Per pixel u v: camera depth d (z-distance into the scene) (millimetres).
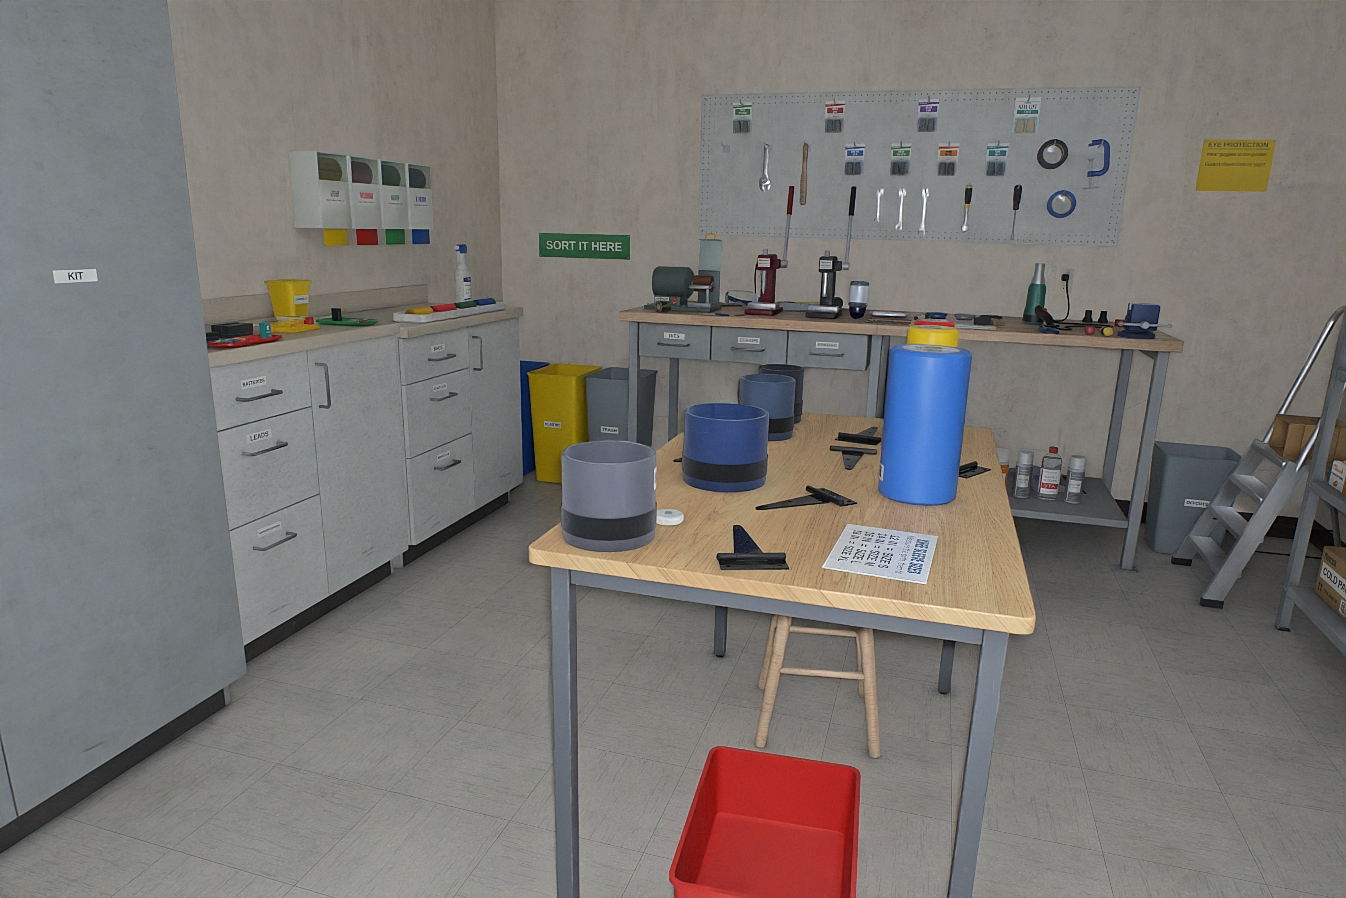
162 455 1884
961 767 2041
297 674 2392
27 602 1621
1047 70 3520
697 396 4324
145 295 1803
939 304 3872
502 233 4422
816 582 1204
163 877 1637
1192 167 3451
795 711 2267
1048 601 2988
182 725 2094
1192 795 1952
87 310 1682
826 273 3507
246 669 2190
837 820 1795
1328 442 2639
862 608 1168
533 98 4198
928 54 3636
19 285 1550
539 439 4200
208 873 1651
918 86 3678
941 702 2326
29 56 1524
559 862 1478
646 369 4305
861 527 1426
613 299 4330
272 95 2854
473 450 3434
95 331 1702
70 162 1618
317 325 2609
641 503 1301
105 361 1730
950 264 3816
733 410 1727
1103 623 2825
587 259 4319
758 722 2110
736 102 3898
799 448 1949
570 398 4086
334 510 2649
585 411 4229
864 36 3693
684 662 2512
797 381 2168
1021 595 1175
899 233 3829
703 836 1714
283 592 2466
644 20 3950
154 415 1854
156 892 1600
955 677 2459
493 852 1729
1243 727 2231
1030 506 3391
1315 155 3318
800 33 3766
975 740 1197
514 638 2634
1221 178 3427
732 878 1669
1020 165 3618
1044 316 3341
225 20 2639
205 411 1986
